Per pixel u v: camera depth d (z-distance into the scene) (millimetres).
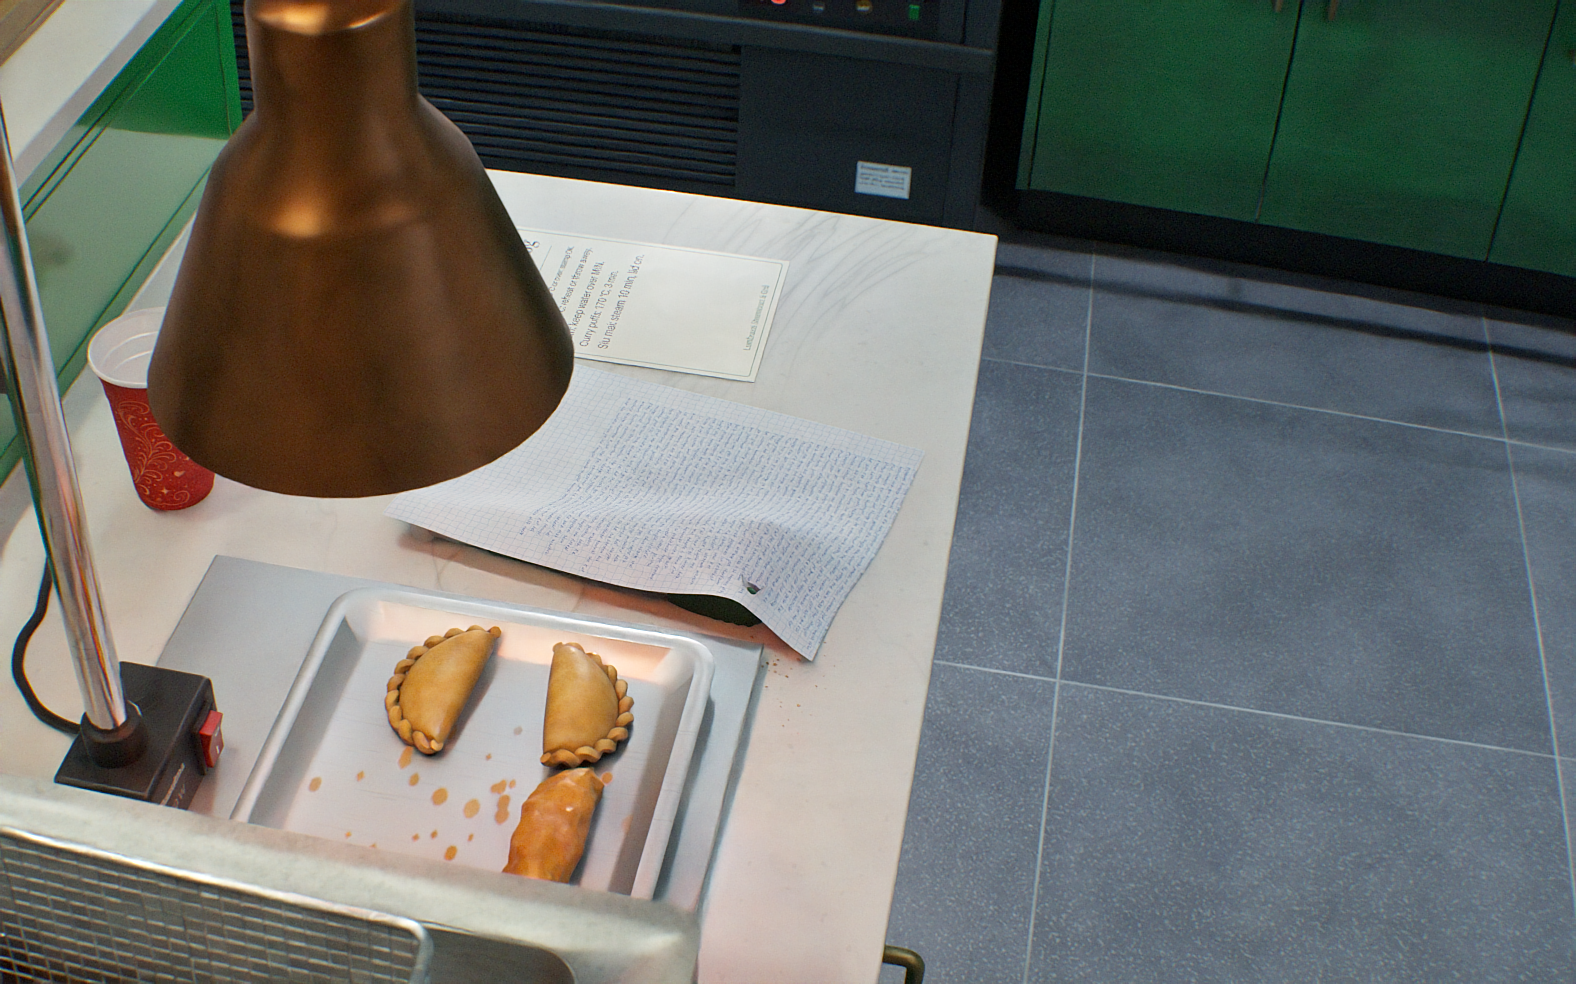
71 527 892
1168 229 2924
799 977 979
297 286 710
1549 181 2665
